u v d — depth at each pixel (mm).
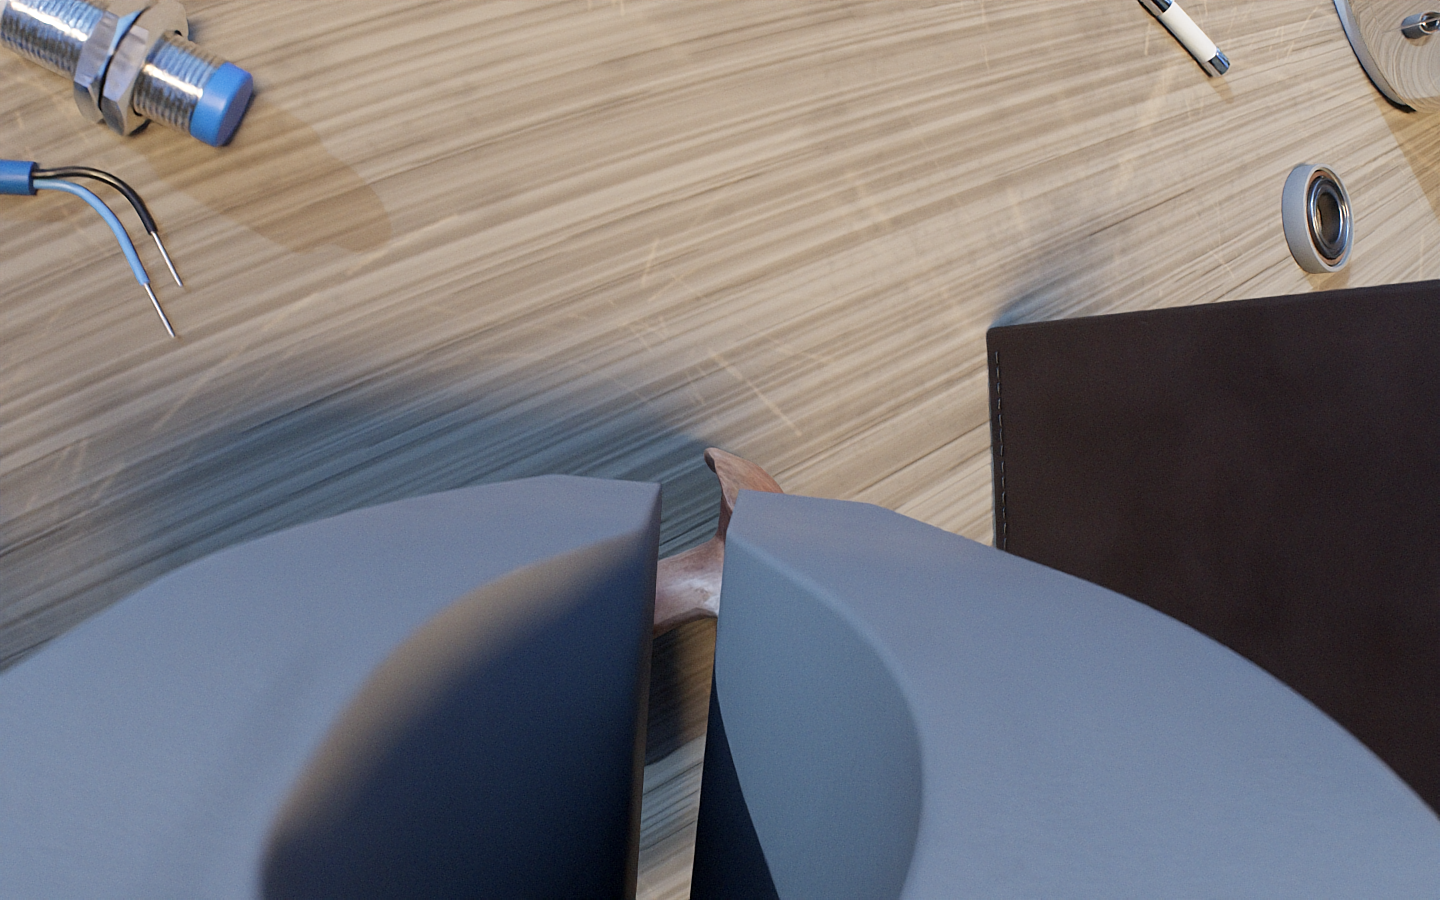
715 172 150
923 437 169
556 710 60
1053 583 60
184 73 103
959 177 172
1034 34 180
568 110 140
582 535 63
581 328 142
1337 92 235
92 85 97
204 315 118
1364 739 105
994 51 175
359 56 126
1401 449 99
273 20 120
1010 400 170
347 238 127
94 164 111
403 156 129
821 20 158
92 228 111
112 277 113
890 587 55
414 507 66
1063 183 183
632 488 86
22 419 108
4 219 106
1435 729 95
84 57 95
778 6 154
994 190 175
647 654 89
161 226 115
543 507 72
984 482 176
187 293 117
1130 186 193
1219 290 207
